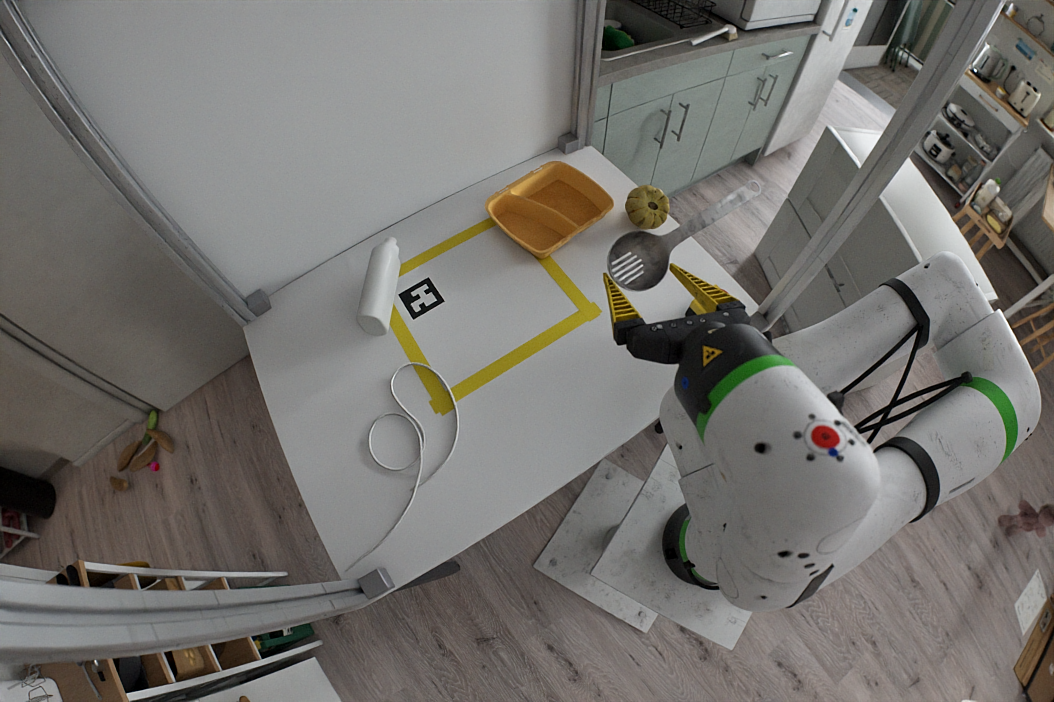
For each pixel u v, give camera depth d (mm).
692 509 532
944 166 2175
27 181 610
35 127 550
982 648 995
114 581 614
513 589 1302
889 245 1082
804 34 1372
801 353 506
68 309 929
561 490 1455
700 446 529
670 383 759
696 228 577
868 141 1217
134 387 1339
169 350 1360
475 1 616
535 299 838
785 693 1077
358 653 1180
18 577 480
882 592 1205
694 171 1856
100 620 152
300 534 1363
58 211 734
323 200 767
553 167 955
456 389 757
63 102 302
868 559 1274
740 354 331
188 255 611
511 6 658
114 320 1096
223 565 1284
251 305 799
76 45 284
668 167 1697
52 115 300
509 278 860
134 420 1479
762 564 280
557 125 979
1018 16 1222
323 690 1000
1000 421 320
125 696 398
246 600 309
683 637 1210
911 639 1094
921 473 327
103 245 910
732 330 356
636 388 755
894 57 3016
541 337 801
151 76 395
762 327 768
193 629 222
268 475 1457
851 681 1059
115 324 1108
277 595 362
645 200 856
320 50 539
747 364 319
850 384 460
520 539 1379
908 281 462
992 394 341
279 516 1388
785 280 685
